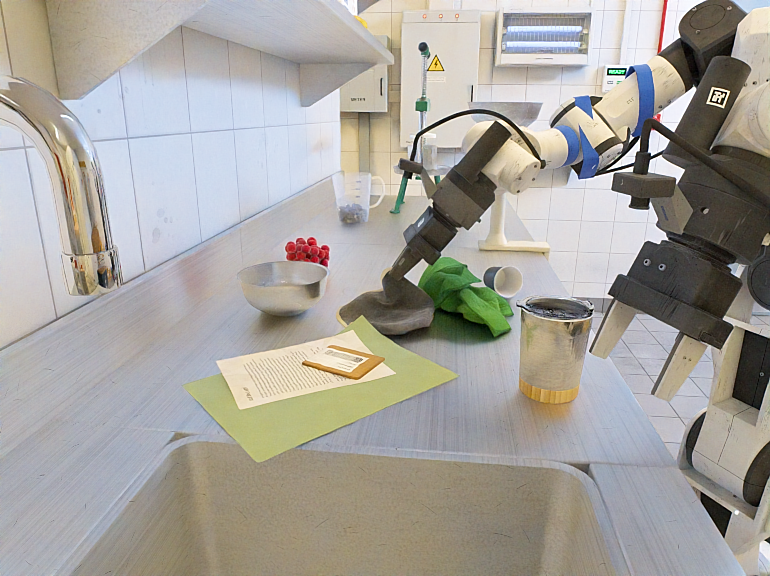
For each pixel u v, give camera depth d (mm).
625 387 685
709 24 907
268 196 1380
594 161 969
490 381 701
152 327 816
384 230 1599
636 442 569
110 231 243
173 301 878
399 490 560
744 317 980
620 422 607
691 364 470
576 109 982
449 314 935
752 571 1049
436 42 3003
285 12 779
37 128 217
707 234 448
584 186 3275
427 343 817
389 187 3426
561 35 3025
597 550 453
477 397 662
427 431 591
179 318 901
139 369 730
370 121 3315
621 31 2988
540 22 3018
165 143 864
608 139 962
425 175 854
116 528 462
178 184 913
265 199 1358
